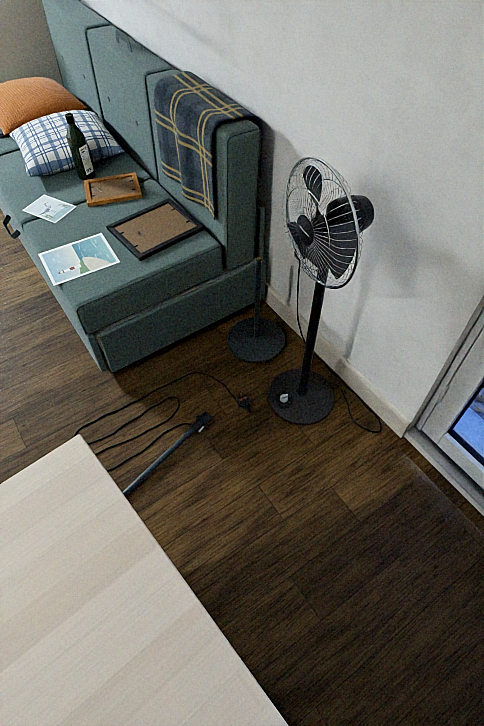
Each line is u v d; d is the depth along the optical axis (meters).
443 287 1.277
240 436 1.772
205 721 0.527
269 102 1.536
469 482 1.622
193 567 1.490
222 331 2.090
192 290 1.856
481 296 1.187
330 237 1.178
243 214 1.731
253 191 1.683
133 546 0.642
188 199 1.822
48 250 1.760
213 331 2.090
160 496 1.631
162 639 0.575
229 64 1.623
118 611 0.594
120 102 2.055
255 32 1.440
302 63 1.335
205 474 1.680
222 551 1.520
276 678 1.313
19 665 0.560
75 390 1.900
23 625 0.585
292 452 1.732
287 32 1.329
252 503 1.616
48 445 1.751
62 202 1.942
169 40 1.882
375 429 1.789
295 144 1.523
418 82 1.064
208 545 1.531
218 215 1.742
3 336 2.075
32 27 2.556
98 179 2.014
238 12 1.463
